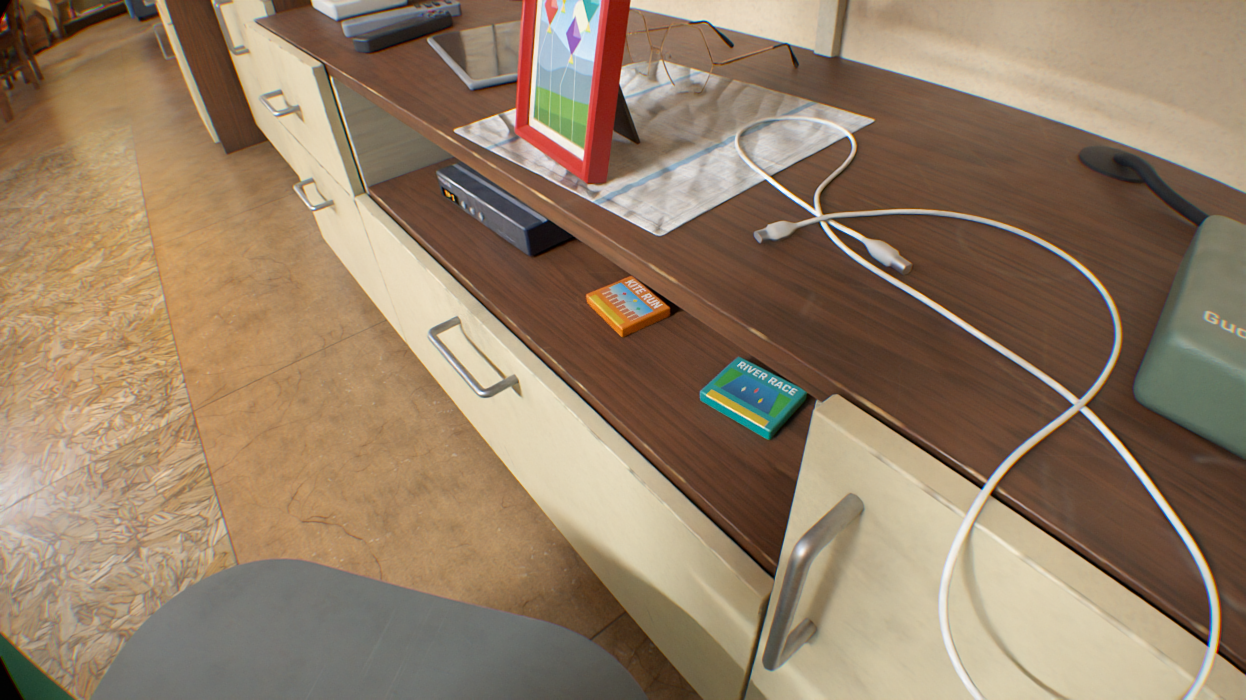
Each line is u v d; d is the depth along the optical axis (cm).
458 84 63.6
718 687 54.7
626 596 65.2
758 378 51.6
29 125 271.6
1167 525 20.9
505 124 53.6
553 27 43.5
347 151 83.0
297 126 101.3
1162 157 45.6
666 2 82.8
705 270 35.0
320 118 82.6
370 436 100.6
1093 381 26.9
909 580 26.5
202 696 41.2
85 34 488.8
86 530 86.4
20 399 110.3
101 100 283.1
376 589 48.3
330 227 119.3
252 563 50.1
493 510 88.7
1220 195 40.6
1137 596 19.3
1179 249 35.1
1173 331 23.1
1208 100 40.8
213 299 133.9
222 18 137.7
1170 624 18.2
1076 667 20.6
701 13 78.9
